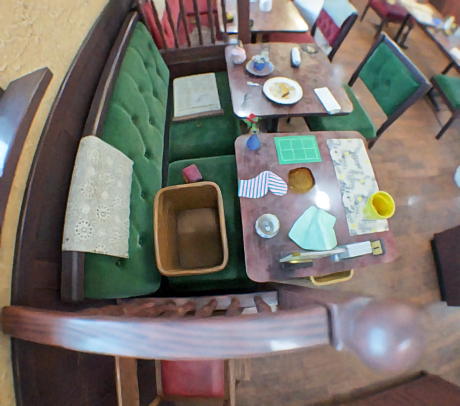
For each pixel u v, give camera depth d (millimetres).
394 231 1380
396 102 1029
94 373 535
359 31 2211
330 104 968
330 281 1094
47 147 487
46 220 486
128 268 696
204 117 1232
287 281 1321
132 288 700
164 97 1198
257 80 1040
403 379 1028
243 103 989
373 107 1753
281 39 1511
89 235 568
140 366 835
